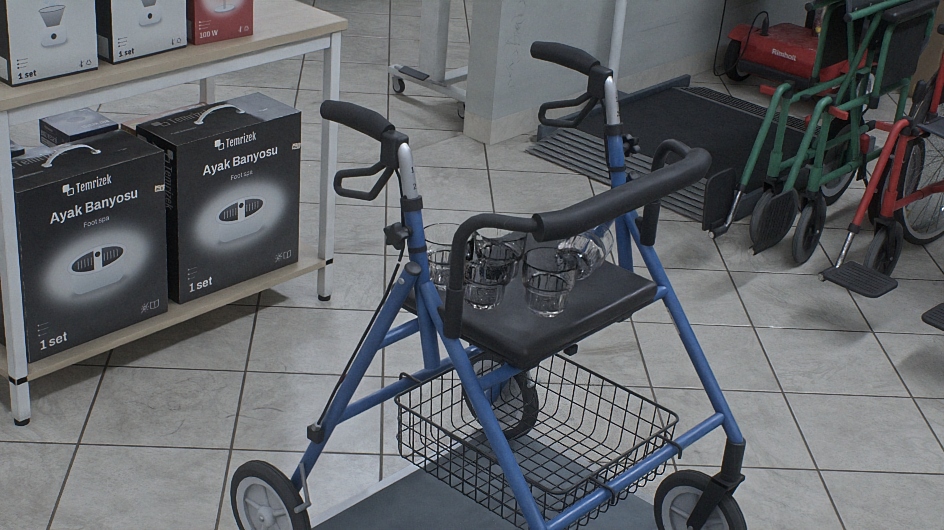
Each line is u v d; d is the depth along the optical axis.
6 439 2.978
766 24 5.184
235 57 3.109
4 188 2.778
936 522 2.965
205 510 2.814
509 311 2.213
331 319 3.540
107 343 3.123
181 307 3.291
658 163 2.356
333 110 2.108
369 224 4.049
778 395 3.376
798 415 3.302
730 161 4.561
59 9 2.762
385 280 3.751
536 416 2.833
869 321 3.749
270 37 3.147
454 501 2.710
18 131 4.462
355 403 2.356
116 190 3.032
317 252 3.597
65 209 2.950
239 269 3.403
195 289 3.320
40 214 2.907
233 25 3.103
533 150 4.613
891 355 3.593
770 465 3.107
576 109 4.956
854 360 3.556
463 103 4.851
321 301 3.619
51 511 2.774
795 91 5.381
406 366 3.365
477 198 4.268
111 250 3.080
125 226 3.086
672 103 5.012
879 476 3.102
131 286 3.160
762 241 3.739
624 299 2.284
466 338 2.192
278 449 3.020
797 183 4.468
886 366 3.541
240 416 3.122
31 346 3.010
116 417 3.082
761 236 3.720
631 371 3.424
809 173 4.261
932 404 3.392
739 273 3.948
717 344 3.575
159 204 3.136
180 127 3.216
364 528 2.615
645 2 5.040
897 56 3.942
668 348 3.538
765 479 3.058
